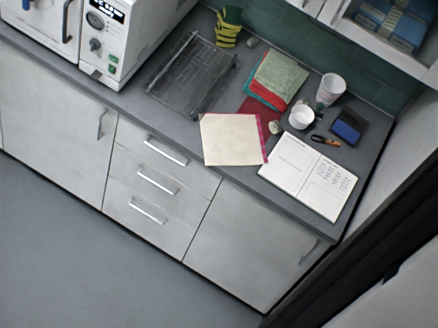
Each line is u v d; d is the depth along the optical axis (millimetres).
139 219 2610
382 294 1839
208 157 2037
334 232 2018
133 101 2077
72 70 2077
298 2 1789
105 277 2692
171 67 2194
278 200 2025
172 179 2256
